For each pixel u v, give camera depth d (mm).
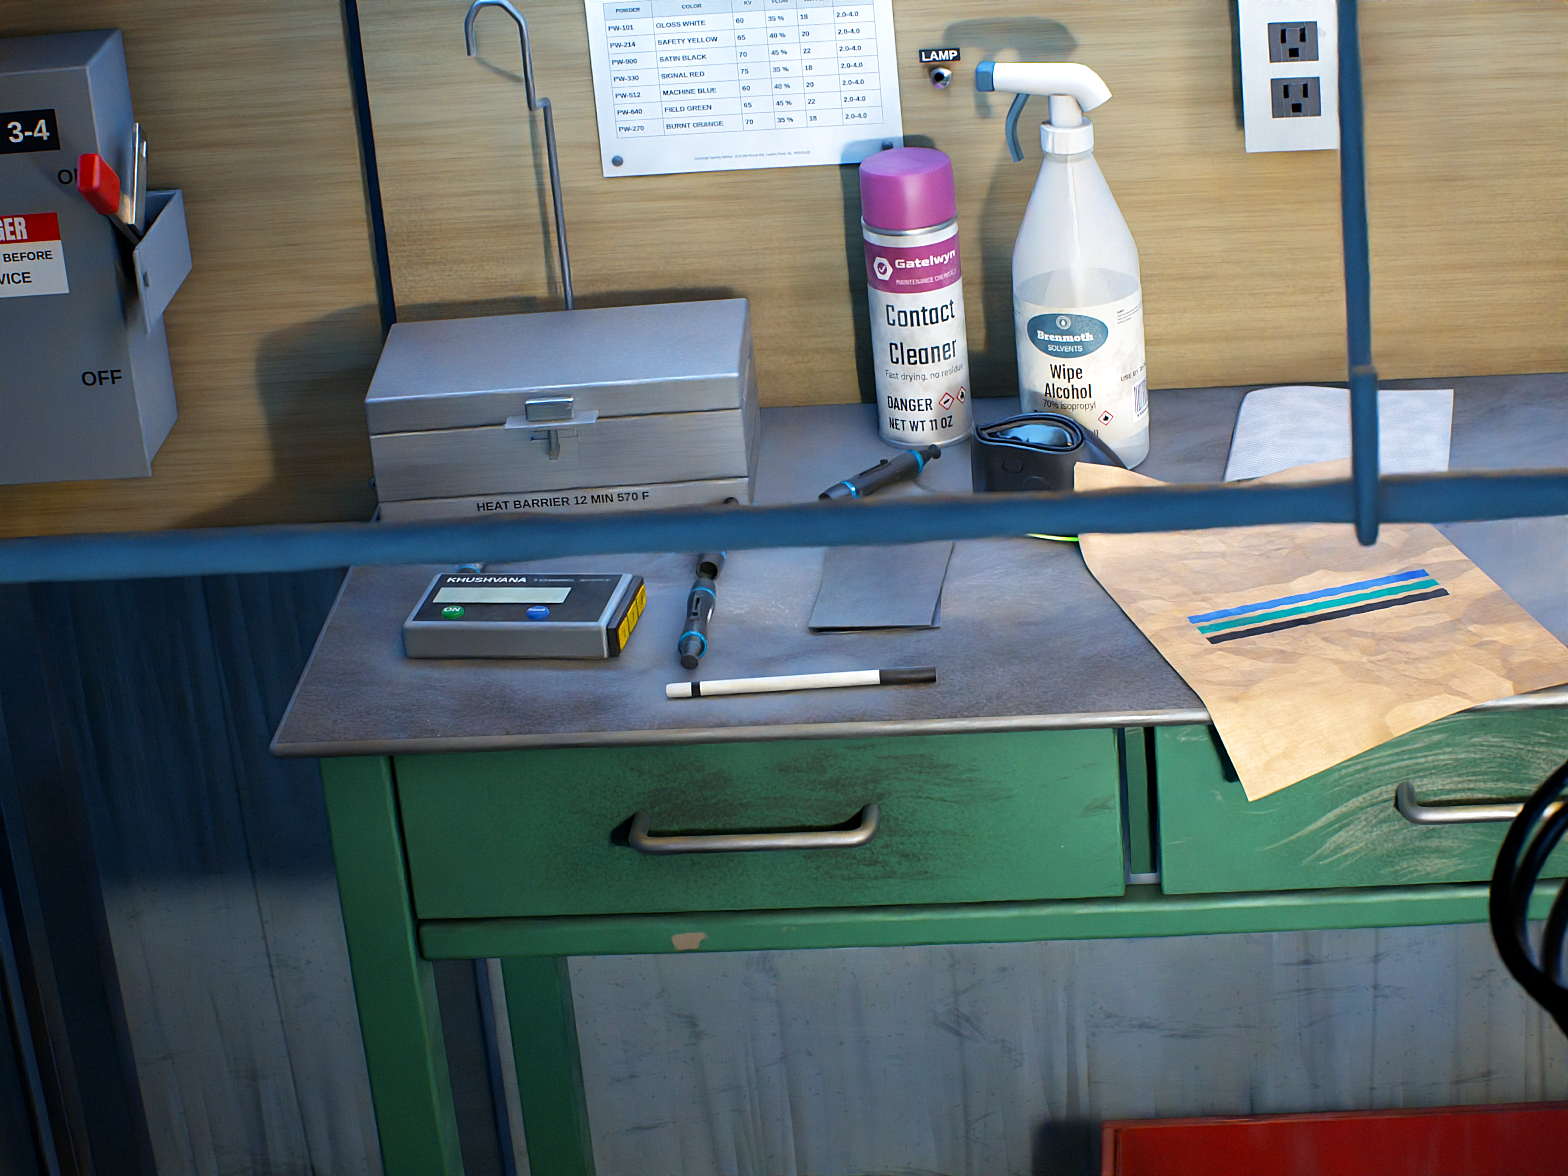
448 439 2561
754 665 2363
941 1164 3289
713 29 2629
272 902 3230
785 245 2693
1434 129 2615
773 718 2295
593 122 2667
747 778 2333
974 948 3191
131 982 3277
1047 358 2548
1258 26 2535
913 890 2355
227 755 3173
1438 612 2341
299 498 2825
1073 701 2280
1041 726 2270
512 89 2662
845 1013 3227
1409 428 2598
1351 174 818
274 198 2728
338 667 2413
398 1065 2436
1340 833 2314
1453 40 2587
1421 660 2283
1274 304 2679
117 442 2702
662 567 2509
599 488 2573
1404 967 3161
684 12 2626
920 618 2392
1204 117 2626
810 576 2476
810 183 2672
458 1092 3051
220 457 2817
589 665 2384
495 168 2687
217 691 3149
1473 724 2275
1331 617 2348
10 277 2655
